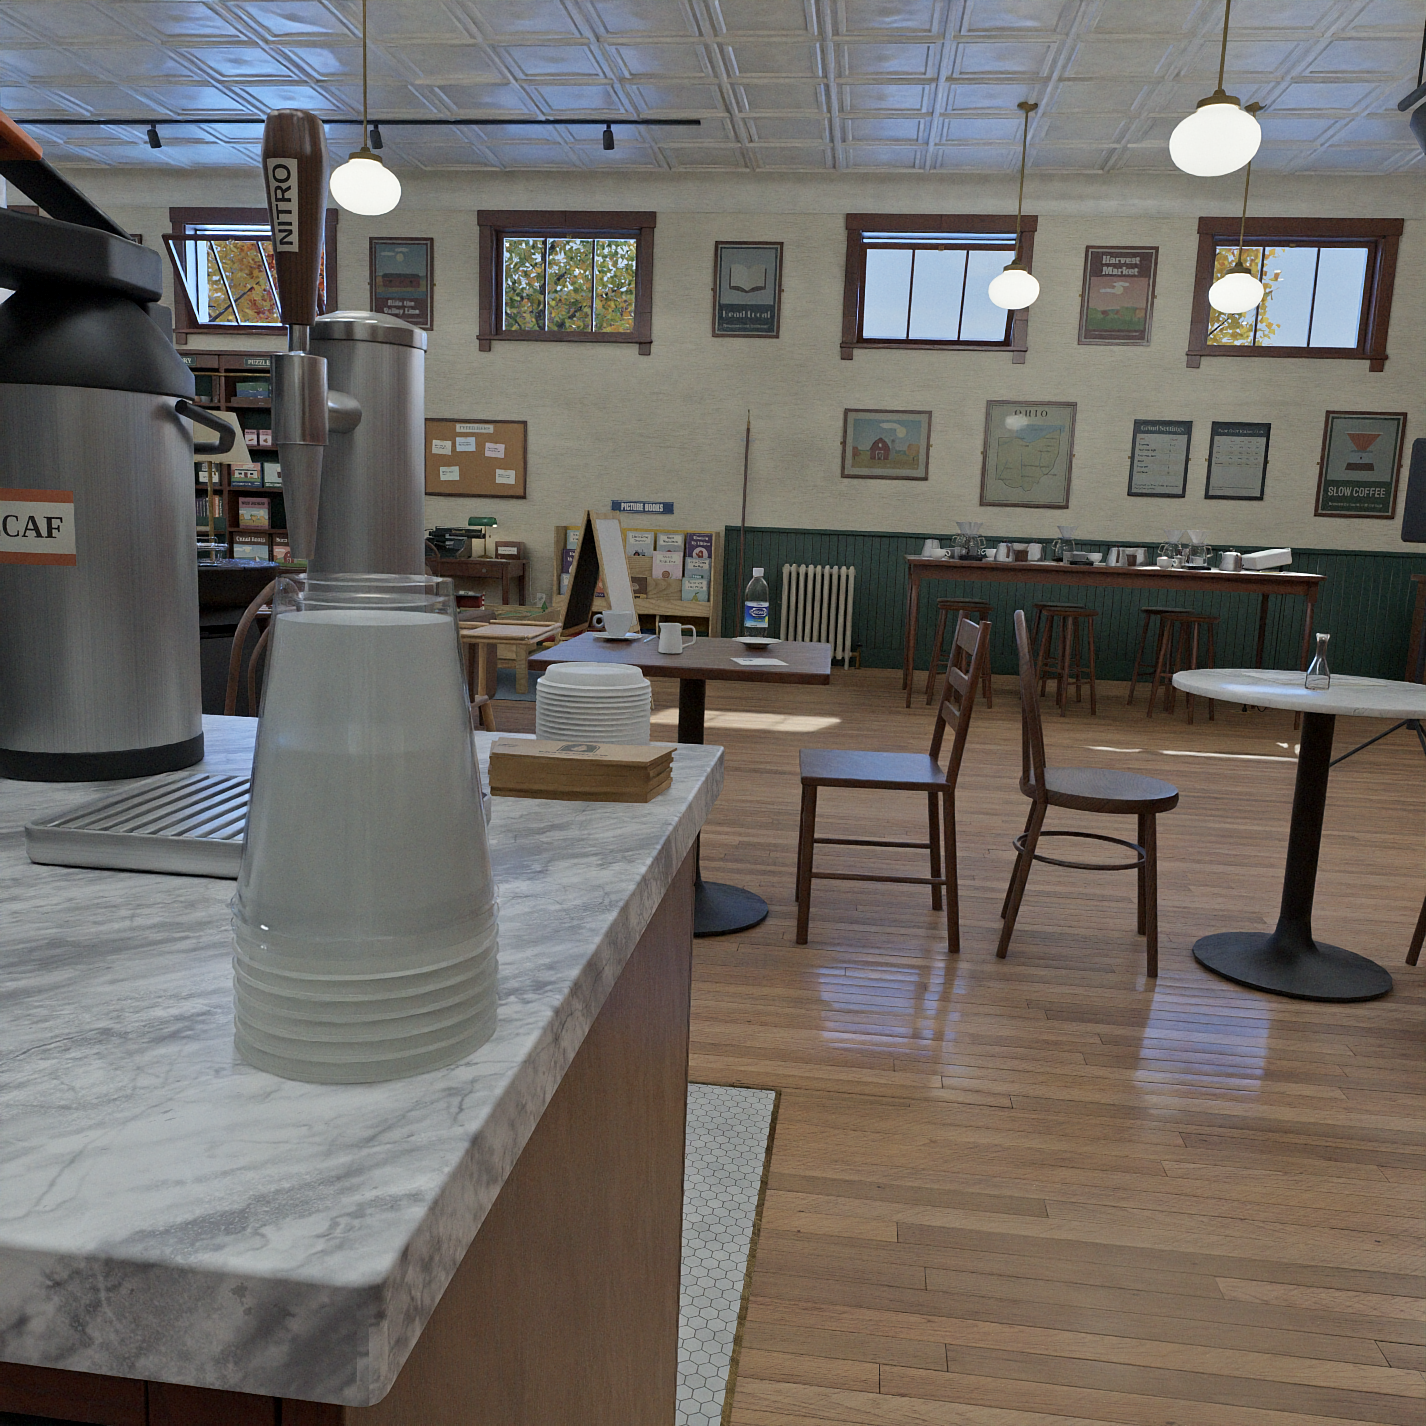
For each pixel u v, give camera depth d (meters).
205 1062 0.437
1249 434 8.885
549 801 0.848
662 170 8.891
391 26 6.434
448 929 0.437
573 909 0.620
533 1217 0.563
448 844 0.437
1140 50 6.367
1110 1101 2.433
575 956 0.555
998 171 8.608
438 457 9.657
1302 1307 1.805
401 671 0.423
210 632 5.455
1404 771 6.055
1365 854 4.425
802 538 9.403
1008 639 9.330
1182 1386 1.628
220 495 9.675
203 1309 0.326
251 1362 0.326
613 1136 0.755
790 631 9.326
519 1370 0.554
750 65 6.797
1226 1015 2.892
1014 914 3.190
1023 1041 2.701
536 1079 0.472
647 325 9.285
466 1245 0.394
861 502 9.318
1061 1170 2.164
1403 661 9.001
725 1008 2.820
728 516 9.460
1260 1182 2.150
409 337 0.781
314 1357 0.324
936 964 3.154
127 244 0.839
